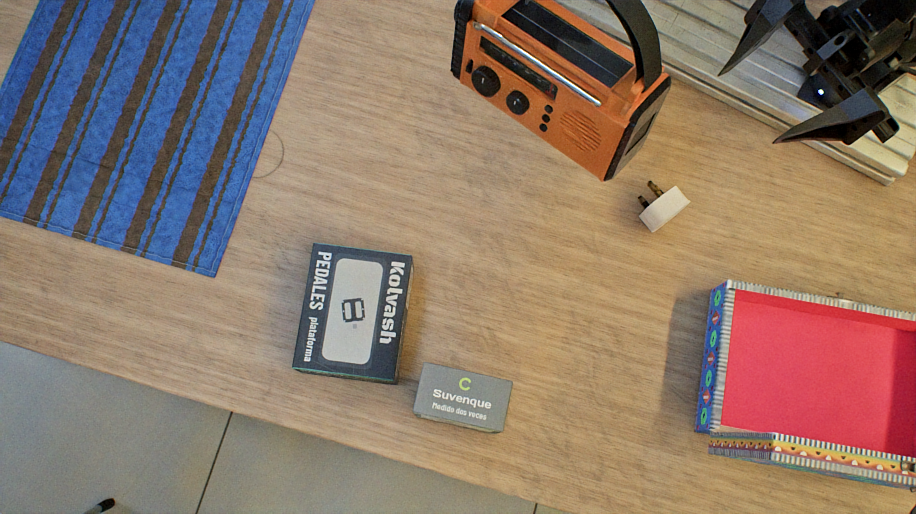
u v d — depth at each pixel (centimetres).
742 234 93.7
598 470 88.1
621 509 87.2
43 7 99.3
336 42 98.8
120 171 94.8
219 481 148.0
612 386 90.0
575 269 92.8
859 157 92.5
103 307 91.9
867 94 61.6
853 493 87.6
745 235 93.7
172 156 95.2
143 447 149.4
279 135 96.2
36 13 99.1
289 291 92.3
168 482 148.1
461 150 95.9
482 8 59.3
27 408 150.9
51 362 152.7
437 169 95.4
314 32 99.1
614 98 56.4
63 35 98.5
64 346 90.9
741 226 93.9
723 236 93.7
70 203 94.0
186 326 91.4
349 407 89.5
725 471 88.1
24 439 149.7
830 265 93.0
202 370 90.4
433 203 94.5
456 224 94.0
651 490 87.7
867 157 91.7
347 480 148.1
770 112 93.8
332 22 99.3
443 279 92.6
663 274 92.7
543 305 91.9
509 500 147.4
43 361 152.8
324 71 98.0
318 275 86.5
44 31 98.6
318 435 89.0
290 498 147.4
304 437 149.7
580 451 88.5
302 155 95.7
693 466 88.2
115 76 97.4
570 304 92.0
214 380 90.1
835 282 92.5
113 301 92.0
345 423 89.1
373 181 95.1
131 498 147.5
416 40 98.9
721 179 95.1
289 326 91.4
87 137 95.7
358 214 94.2
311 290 86.1
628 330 91.3
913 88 93.3
